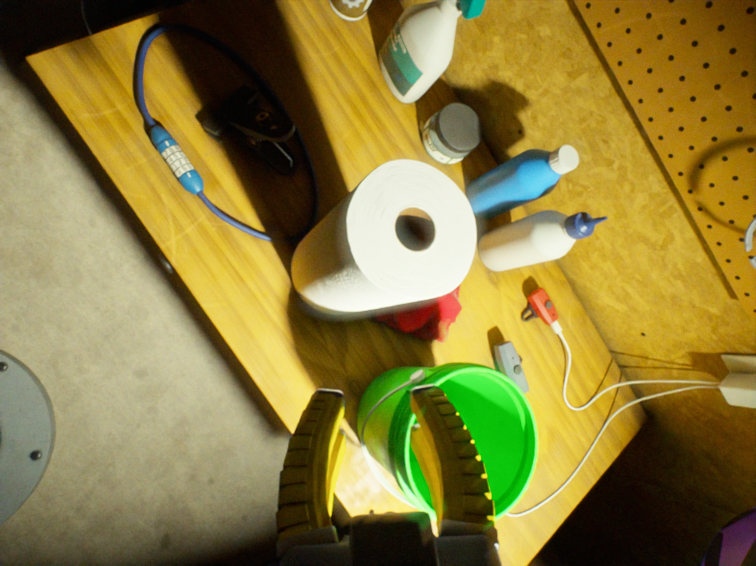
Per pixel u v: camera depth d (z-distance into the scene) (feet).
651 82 1.702
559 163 1.952
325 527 0.645
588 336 2.734
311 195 2.204
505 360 2.364
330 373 2.137
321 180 2.231
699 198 1.802
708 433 2.567
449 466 0.759
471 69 2.436
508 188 2.192
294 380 2.073
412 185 1.368
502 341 2.506
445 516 0.671
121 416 4.224
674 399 2.625
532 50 2.092
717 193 1.739
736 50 1.454
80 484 4.051
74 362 4.139
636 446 3.161
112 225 4.378
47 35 4.367
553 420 2.570
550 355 2.614
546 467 2.516
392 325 2.246
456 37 2.393
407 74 2.250
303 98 2.247
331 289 1.634
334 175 2.259
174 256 1.950
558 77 2.066
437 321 2.263
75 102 1.881
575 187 2.336
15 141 4.173
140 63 1.963
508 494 1.712
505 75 2.286
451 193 1.414
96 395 4.171
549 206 2.550
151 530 4.206
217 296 1.995
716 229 1.818
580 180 2.287
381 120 2.391
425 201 1.378
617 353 2.785
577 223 1.935
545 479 2.505
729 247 1.818
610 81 1.892
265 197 2.122
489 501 0.689
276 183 2.148
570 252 2.621
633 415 2.793
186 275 1.959
